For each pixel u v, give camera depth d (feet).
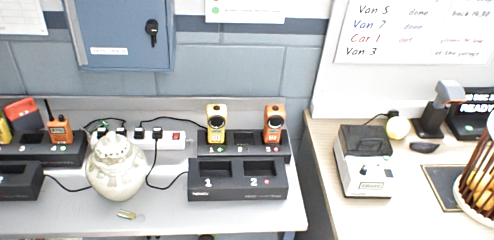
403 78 5.017
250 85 5.048
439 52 4.767
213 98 5.002
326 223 4.549
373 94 5.150
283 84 5.077
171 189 4.202
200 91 5.046
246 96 5.170
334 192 4.333
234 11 4.312
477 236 4.065
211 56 4.722
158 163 4.441
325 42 4.583
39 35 4.367
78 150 4.225
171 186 4.230
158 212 3.990
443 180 4.563
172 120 4.949
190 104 5.030
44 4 4.145
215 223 3.948
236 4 4.261
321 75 4.883
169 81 4.907
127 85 4.898
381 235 3.981
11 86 4.769
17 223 3.789
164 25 3.811
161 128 4.521
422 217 4.183
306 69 4.954
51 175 4.217
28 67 4.617
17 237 3.753
